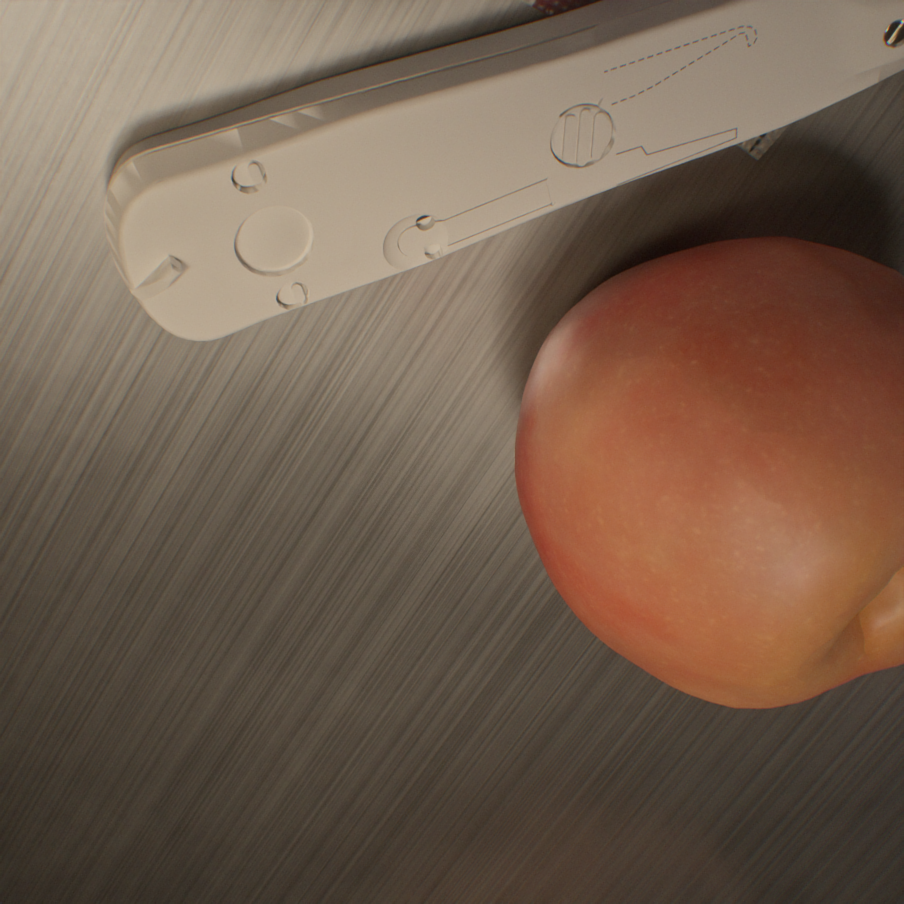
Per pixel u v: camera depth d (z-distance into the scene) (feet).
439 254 0.854
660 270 0.856
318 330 0.922
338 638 1.060
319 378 0.941
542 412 0.850
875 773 1.313
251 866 1.163
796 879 1.367
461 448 1.000
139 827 1.108
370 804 1.161
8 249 0.840
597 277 0.956
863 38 0.831
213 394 0.926
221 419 0.938
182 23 0.798
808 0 0.818
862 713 1.263
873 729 1.279
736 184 0.946
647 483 0.789
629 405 0.801
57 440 0.914
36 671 1.005
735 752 1.245
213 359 0.913
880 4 0.822
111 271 0.864
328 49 0.828
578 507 0.819
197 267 0.815
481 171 0.826
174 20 0.796
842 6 0.821
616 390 0.808
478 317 0.948
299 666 1.065
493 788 1.189
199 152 0.796
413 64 0.824
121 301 0.876
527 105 0.811
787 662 0.805
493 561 1.061
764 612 0.782
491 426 0.997
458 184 0.827
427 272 0.921
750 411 0.773
